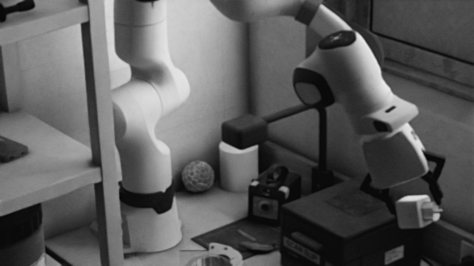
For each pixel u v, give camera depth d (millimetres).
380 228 2387
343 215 2423
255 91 2919
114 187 2298
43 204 2749
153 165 2582
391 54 2657
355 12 2707
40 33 2093
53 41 2603
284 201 2668
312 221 2417
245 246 2615
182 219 2788
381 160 2153
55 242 2753
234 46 2862
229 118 2937
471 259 2386
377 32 2686
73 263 2658
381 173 2165
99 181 2278
